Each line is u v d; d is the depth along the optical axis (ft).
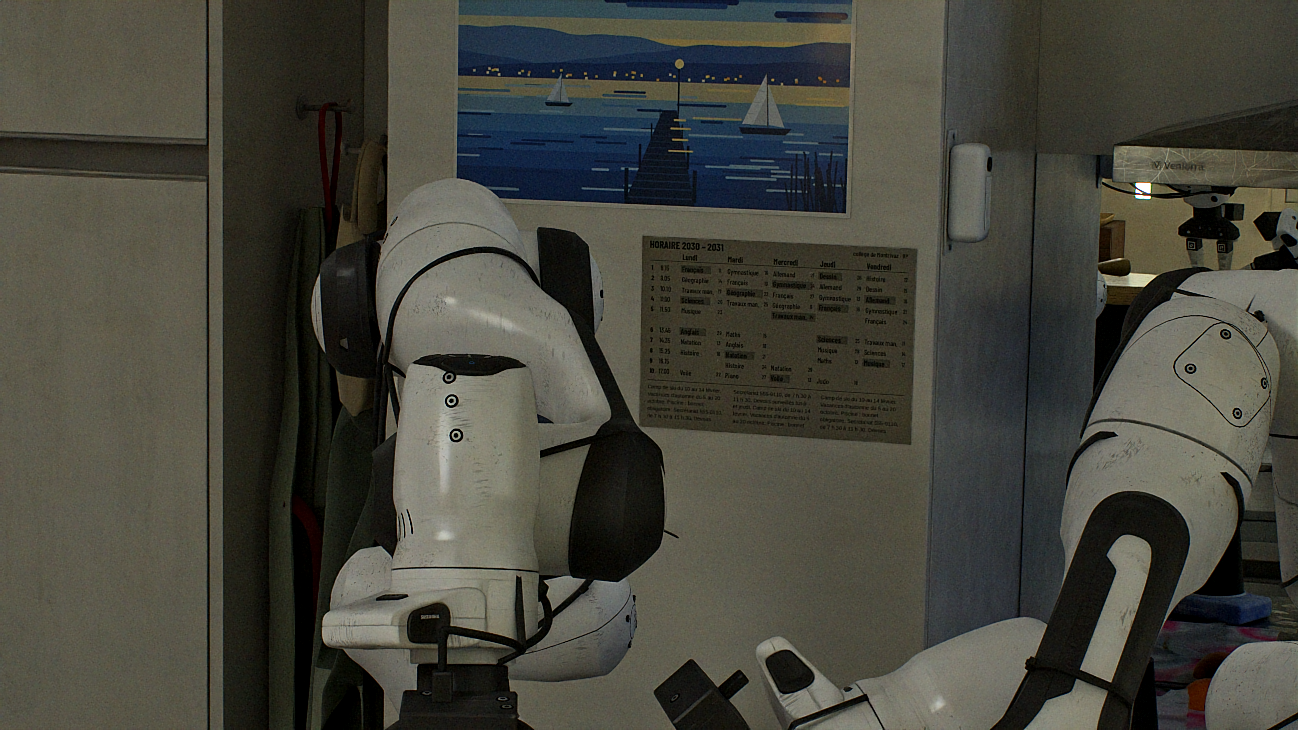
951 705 5.586
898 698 5.620
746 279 10.039
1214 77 11.410
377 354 6.970
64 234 11.430
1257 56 11.350
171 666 11.529
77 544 11.587
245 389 11.510
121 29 11.244
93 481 11.530
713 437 10.150
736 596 10.198
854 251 9.911
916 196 9.825
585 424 5.897
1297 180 9.757
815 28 9.854
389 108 10.361
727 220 10.036
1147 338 5.870
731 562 10.188
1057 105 11.610
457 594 5.401
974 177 9.831
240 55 11.284
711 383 10.125
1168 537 5.523
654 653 10.318
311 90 11.958
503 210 6.710
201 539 11.417
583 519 5.747
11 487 11.645
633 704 10.367
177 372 11.357
